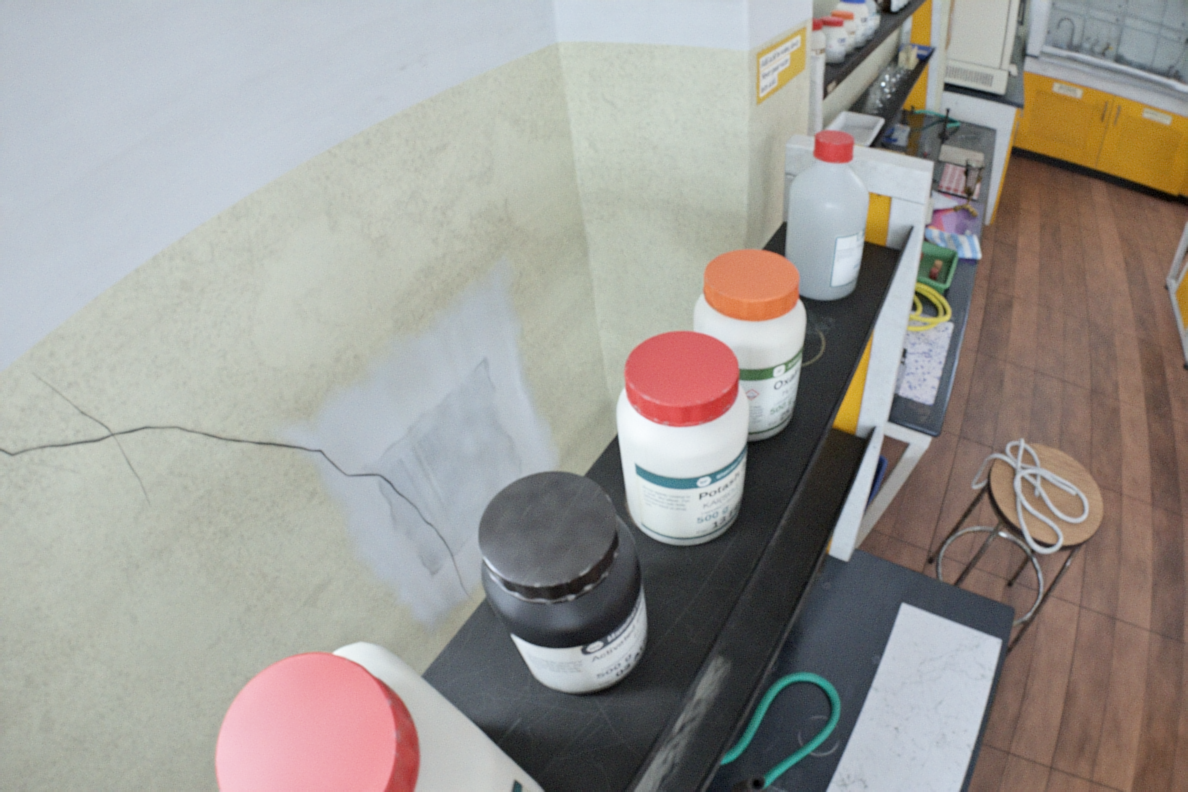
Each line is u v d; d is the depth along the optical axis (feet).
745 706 2.025
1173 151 11.039
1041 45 11.674
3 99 0.830
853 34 4.357
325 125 1.576
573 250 2.873
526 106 2.266
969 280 5.678
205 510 1.602
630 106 2.327
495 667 1.230
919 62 8.002
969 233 6.177
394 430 2.228
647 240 2.745
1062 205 11.948
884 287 2.060
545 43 2.221
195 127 1.251
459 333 2.378
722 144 2.227
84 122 1.008
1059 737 4.592
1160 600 5.316
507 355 2.691
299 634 2.062
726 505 1.336
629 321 3.158
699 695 2.138
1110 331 8.701
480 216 2.268
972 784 4.495
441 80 1.873
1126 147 11.816
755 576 1.204
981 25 8.553
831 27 4.081
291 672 0.677
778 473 1.532
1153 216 11.480
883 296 1.860
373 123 1.715
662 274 2.829
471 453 2.683
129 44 1.026
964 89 9.479
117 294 1.215
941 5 8.057
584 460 3.651
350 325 1.907
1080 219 11.455
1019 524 4.163
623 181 2.598
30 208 0.966
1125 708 4.591
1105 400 7.629
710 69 2.044
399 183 1.887
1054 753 4.497
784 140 2.515
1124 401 7.557
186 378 1.450
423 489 2.471
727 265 1.441
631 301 3.056
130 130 1.111
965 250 5.909
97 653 1.339
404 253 2.009
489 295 2.461
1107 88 11.253
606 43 2.185
